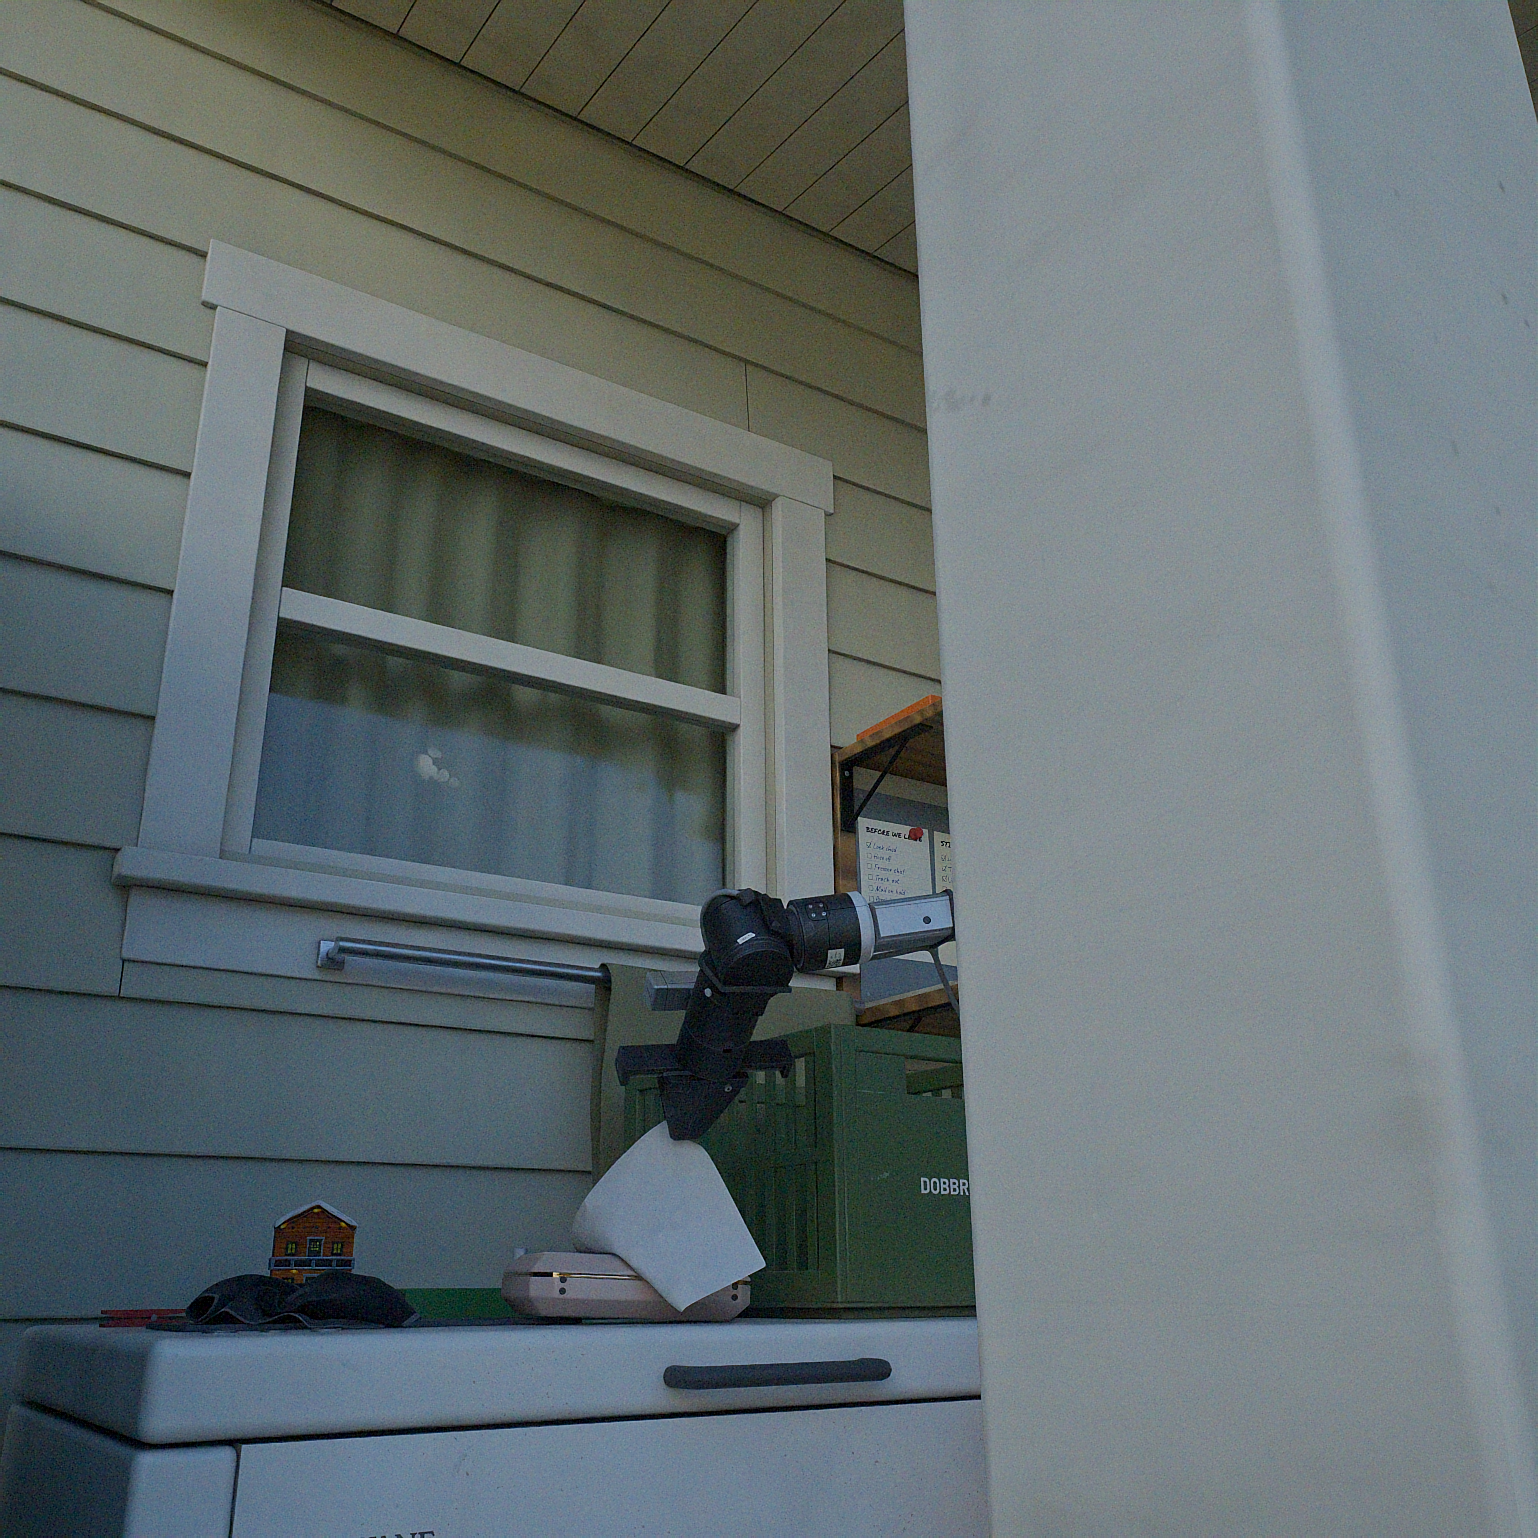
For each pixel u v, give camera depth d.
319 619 1.884
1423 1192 0.171
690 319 2.359
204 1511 0.900
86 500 1.723
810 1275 1.349
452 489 2.199
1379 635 0.193
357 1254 1.638
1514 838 0.196
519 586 2.231
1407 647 0.195
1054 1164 0.222
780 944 1.101
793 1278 1.368
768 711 2.248
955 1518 1.198
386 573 2.089
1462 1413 0.162
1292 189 0.219
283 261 1.965
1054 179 0.267
